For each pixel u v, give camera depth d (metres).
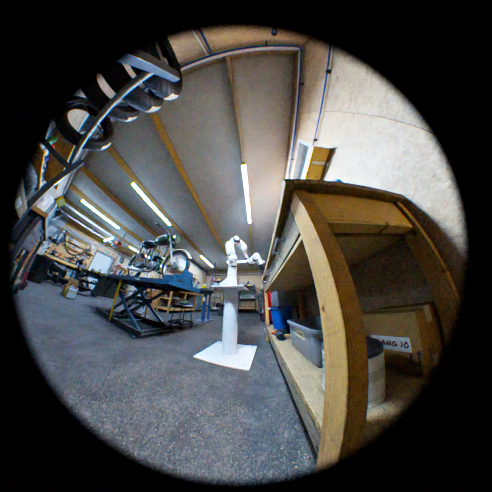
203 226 3.118
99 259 3.324
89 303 1.175
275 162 1.480
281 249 0.501
